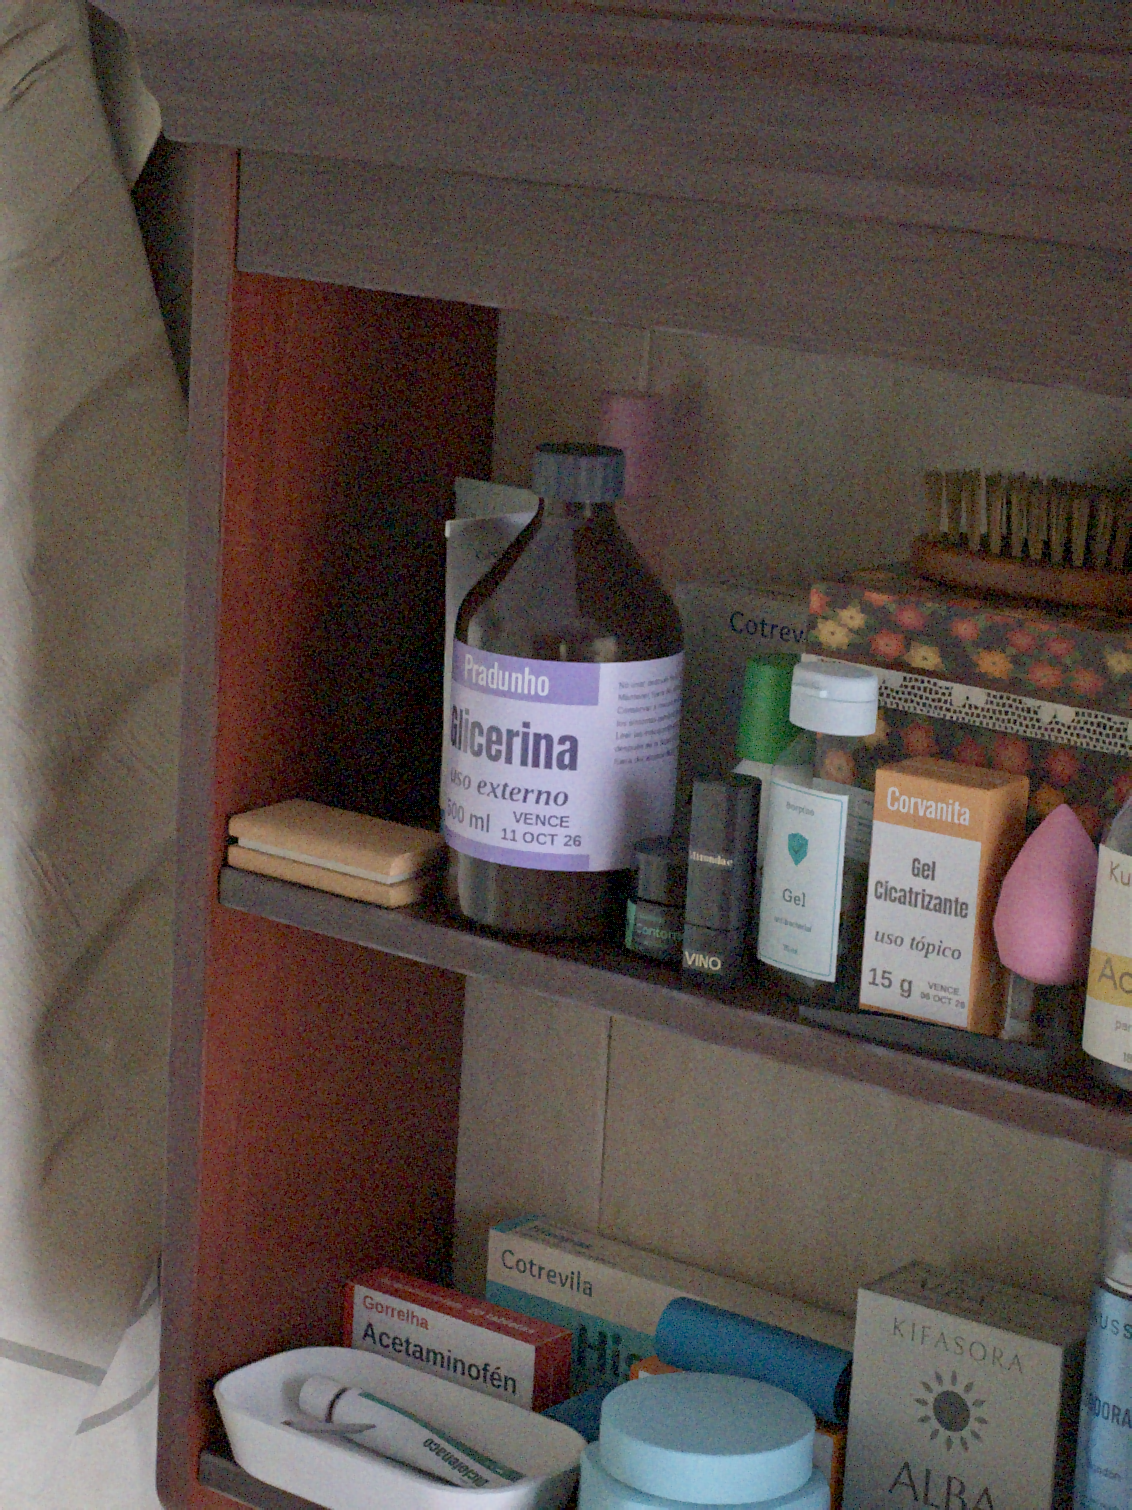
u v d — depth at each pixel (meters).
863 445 1.449
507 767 1.386
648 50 1.253
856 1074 1.299
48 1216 1.644
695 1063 1.543
